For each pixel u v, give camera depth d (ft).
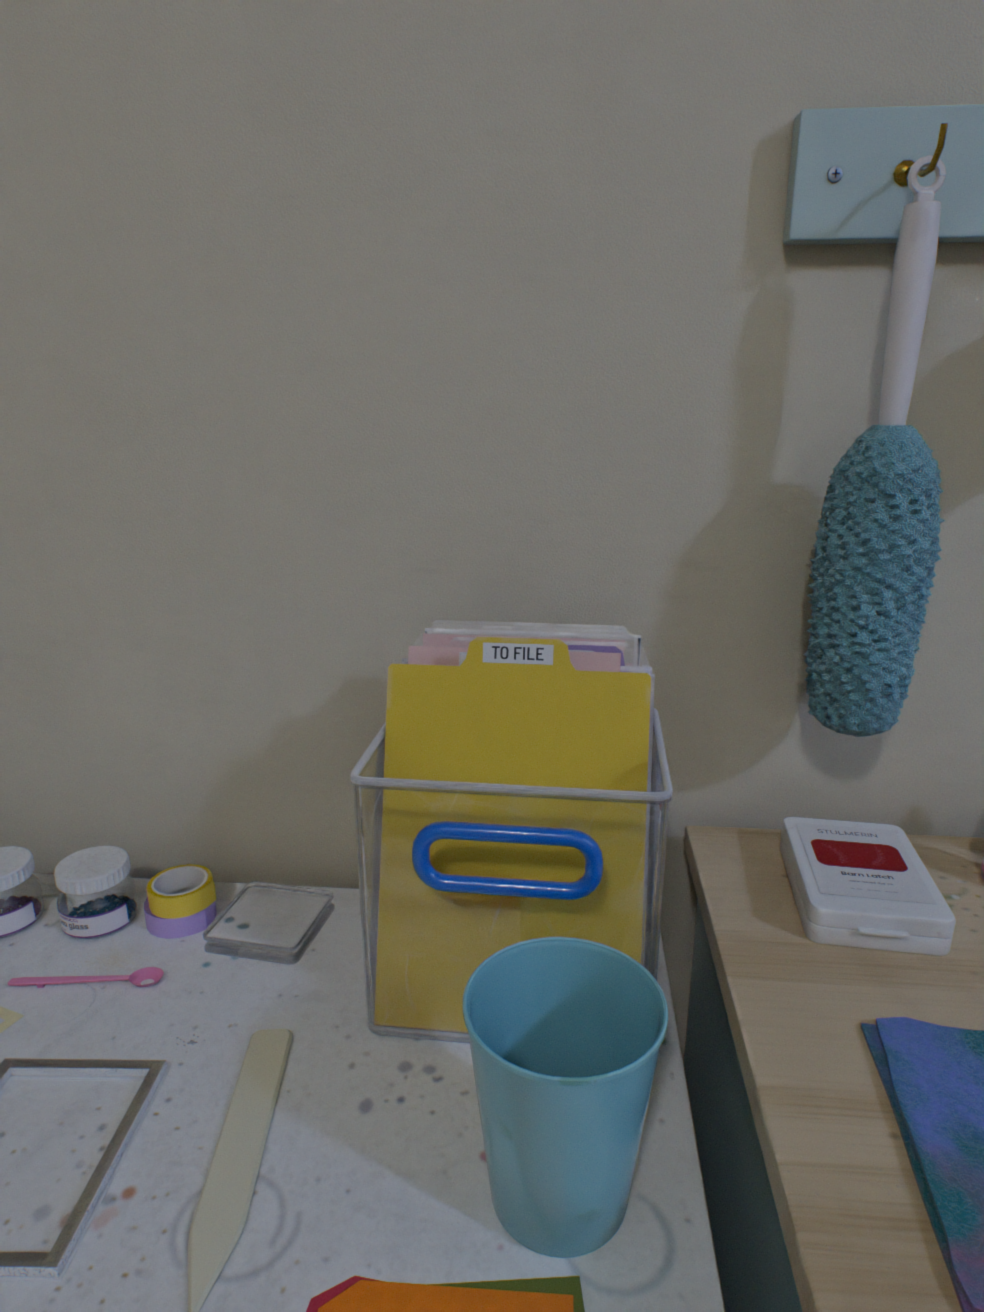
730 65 1.382
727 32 1.368
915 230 1.283
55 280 1.578
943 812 1.754
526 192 1.465
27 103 1.489
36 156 1.515
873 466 1.355
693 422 1.559
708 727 1.741
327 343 1.571
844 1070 1.110
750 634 1.673
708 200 1.445
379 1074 1.354
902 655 1.441
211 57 1.443
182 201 1.517
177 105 1.470
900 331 1.329
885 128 1.346
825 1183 0.949
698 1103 1.731
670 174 1.438
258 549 1.706
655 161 1.434
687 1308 1.004
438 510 1.650
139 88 1.467
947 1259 0.858
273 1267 1.052
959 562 1.595
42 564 1.756
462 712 1.430
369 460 1.631
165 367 1.610
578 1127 0.962
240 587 1.734
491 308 1.528
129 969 1.605
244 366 1.597
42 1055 1.394
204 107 1.467
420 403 1.590
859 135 1.352
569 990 1.183
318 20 1.412
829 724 1.512
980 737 1.697
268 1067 1.354
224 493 1.676
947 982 1.279
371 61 1.424
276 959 1.634
